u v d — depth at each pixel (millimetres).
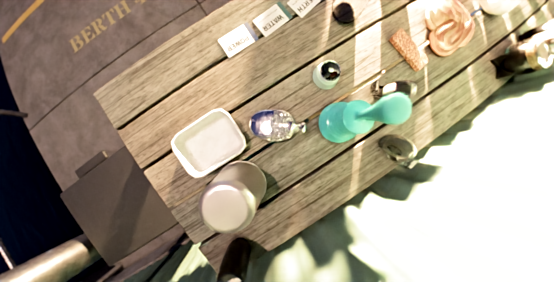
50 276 378
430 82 360
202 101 339
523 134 231
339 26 346
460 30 316
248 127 345
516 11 366
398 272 190
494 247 147
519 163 203
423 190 275
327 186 358
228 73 339
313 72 344
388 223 274
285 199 355
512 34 368
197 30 332
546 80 289
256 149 348
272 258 359
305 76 347
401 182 329
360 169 360
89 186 485
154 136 337
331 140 344
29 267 348
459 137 340
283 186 353
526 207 156
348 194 361
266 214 354
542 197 149
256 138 347
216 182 225
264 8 337
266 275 329
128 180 490
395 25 351
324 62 317
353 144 377
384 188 363
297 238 369
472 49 363
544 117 225
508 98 341
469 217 193
